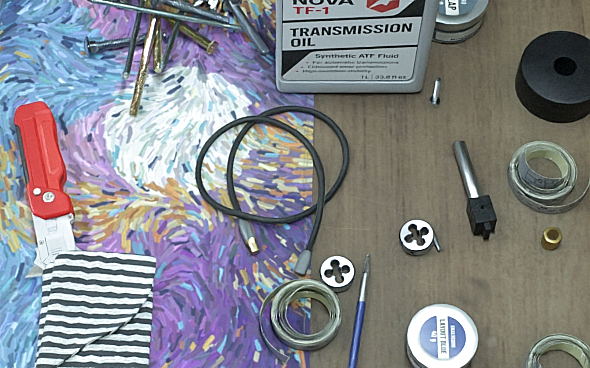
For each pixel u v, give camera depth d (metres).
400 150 1.030
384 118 1.046
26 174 1.000
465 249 0.985
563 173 1.008
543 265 0.977
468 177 1.000
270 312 0.960
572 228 0.992
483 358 0.940
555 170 1.018
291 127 1.033
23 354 0.948
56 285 0.955
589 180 1.013
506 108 1.048
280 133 1.039
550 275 0.972
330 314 0.942
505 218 0.997
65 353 0.927
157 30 1.070
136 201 1.011
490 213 0.974
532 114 1.045
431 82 1.062
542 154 1.020
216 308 0.962
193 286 0.972
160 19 1.079
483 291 0.967
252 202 1.008
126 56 1.080
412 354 0.912
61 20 1.101
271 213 1.003
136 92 1.046
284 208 1.005
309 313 0.959
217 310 0.962
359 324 0.948
